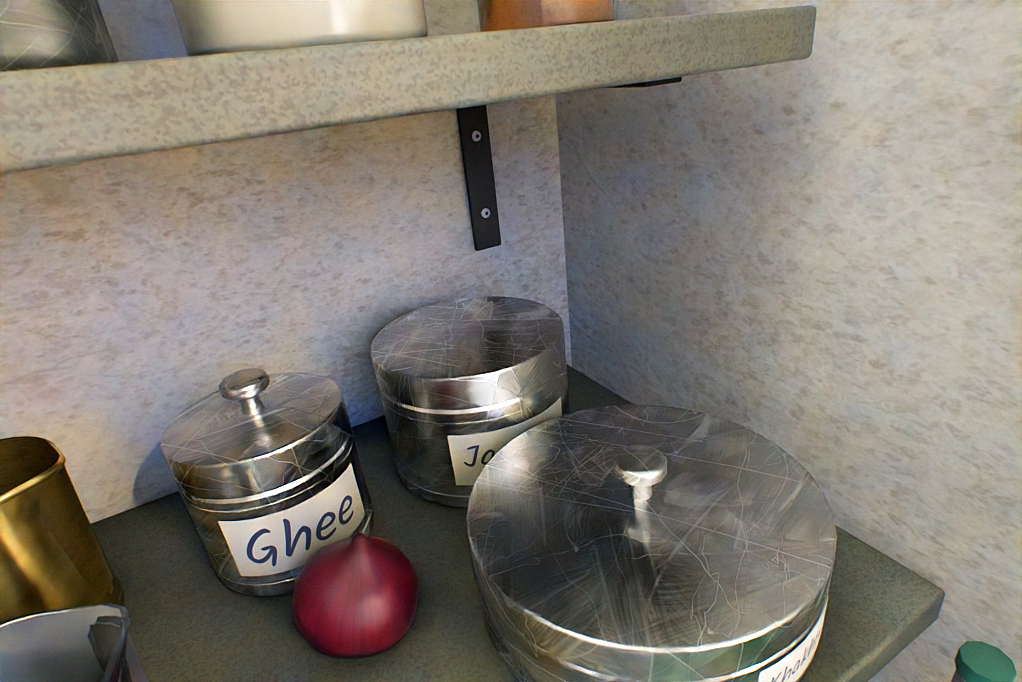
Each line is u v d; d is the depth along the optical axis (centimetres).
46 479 28.6
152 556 37.9
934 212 27.6
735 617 23.0
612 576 25.2
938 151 26.7
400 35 25.3
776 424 39.8
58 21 19.7
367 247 45.3
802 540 26.1
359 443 47.2
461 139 45.8
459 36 19.0
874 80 28.1
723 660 22.5
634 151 43.2
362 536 28.7
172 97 15.6
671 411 36.2
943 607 33.5
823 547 25.7
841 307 33.1
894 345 31.2
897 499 33.9
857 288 32.0
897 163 28.3
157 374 40.7
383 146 43.3
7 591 28.2
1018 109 23.9
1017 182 24.6
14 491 27.4
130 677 19.2
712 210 38.8
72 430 39.2
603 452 33.0
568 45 21.0
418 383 35.1
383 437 47.7
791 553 25.5
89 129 15.0
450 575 34.2
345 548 28.9
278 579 33.2
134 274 38.0
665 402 49.3
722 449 32.3
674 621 23.1
